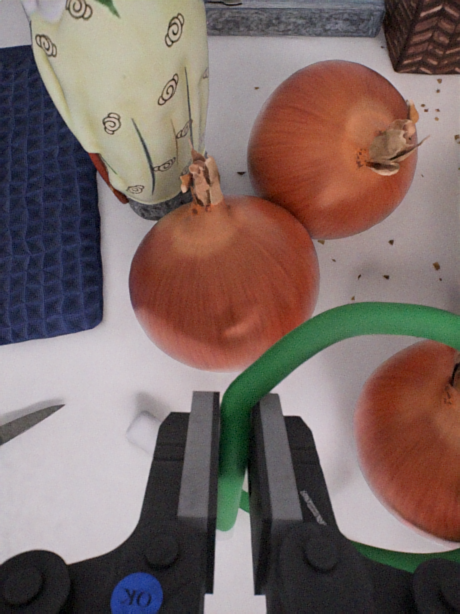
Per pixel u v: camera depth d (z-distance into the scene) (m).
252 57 0.251
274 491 0.071
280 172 0.165
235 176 0.226
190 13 0.128
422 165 0.228
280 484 0.073
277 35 0.253
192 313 0.137
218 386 0.194
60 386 0.194
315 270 0.153
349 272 0.210
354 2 0.237
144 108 0.135
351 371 0.195
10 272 0.198
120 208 0.221
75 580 0.059
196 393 0.096
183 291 0.138
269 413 0.091
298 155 0.160
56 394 0.193
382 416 0.144
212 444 0.081
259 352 0.146
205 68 0.151
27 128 0.223
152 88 0.130
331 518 0.071
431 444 0.129
